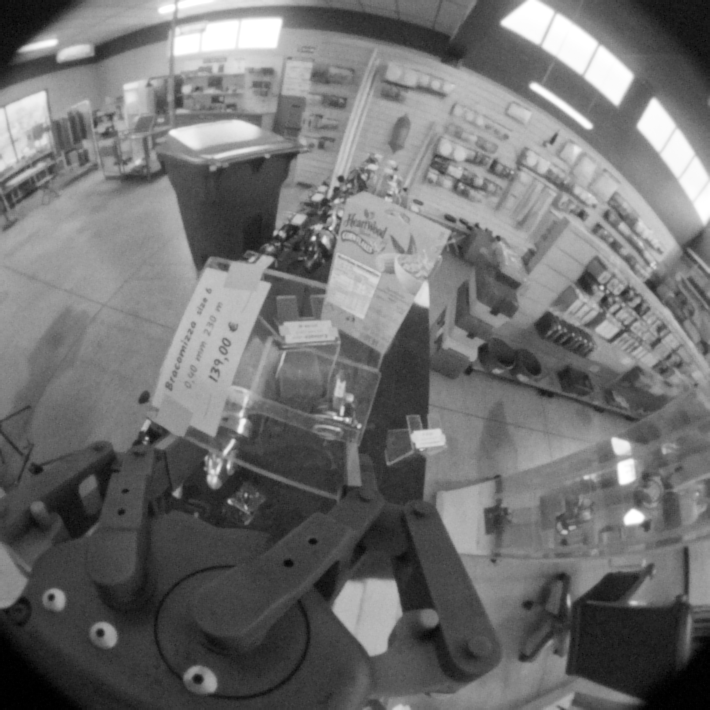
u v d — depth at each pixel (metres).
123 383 1.270
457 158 2.533
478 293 1.430
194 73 2.674
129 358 1.370
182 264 1.957
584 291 1.403
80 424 1.024
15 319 1.104
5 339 0.981
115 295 1.593
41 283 1.385
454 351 1.715
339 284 0.538
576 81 1.954
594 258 1.190
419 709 0.553
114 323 1.464
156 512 0.060
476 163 2.718
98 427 1.068
